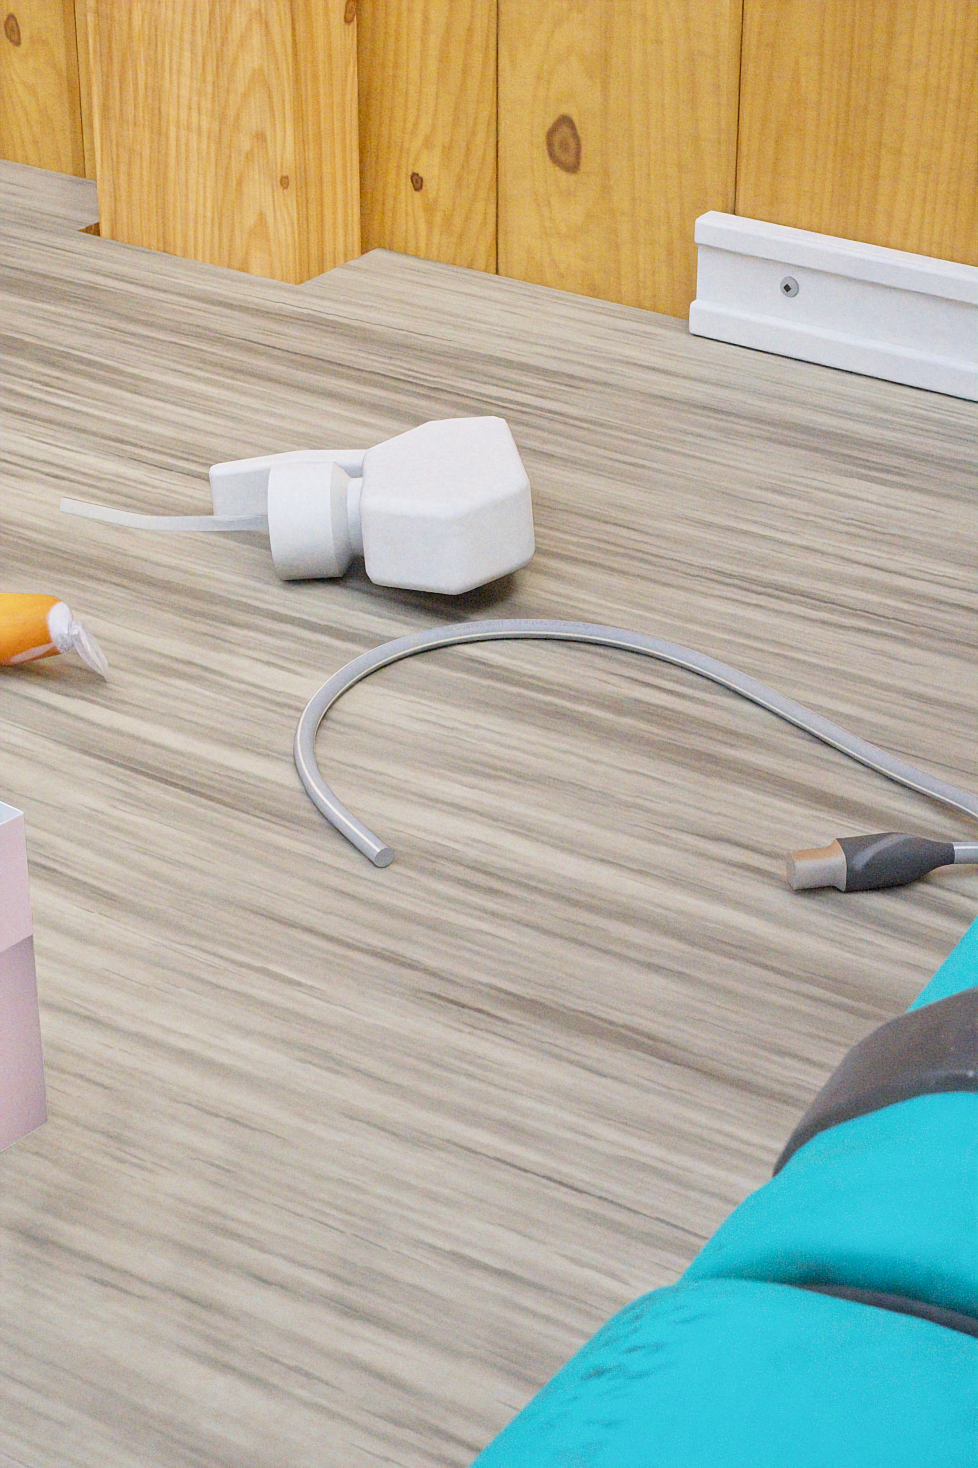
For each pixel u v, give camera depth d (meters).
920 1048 0.291
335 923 0.728
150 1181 0.639
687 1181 0.639
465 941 0.721
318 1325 0.598
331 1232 0.624
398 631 0.864
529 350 1.052
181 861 0.753
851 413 1.004
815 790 0.784
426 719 0.818
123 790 0.784
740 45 1.029
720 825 0.769
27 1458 0.565
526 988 0.703
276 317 1.080
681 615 0.873
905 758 0.799
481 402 1.011
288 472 0.879
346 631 0.863
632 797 0.781
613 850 0.758
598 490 0.949
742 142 1.039
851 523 0.928
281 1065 0.676
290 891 0.741
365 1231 0.624
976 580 0.893
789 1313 0.254
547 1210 0.631
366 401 1.012
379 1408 0.577
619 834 0.765
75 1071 0.674
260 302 1.093
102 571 0.898
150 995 0.701
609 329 1.070
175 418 0.999
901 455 0.973
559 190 1.090
